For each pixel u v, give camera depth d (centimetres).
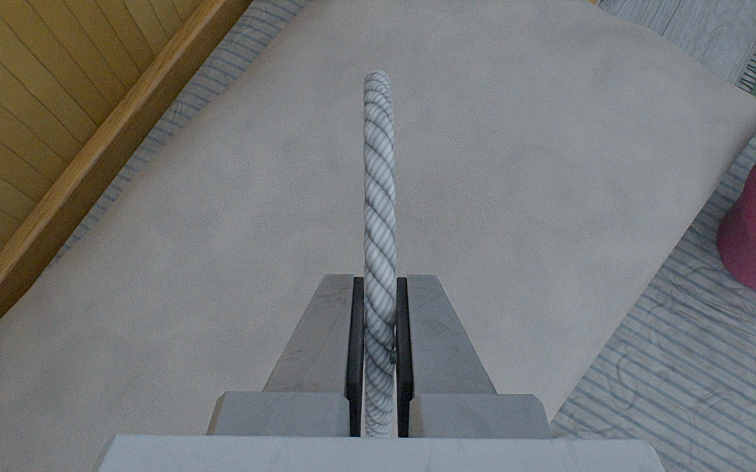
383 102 13.4
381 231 12.2
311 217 48.3
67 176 67.9
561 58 51.2
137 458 7.0
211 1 74.6
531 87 50.2
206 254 46.6
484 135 49.5
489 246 46.4
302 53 52.3
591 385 58.1
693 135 53.2
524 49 51.2
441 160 49.3
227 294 45.7
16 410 44.1
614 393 58.0
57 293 47.5
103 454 7.1
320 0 56.3
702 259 61.8
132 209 48.7
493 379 44.5
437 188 49.0
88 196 70.9
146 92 71.1
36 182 64.9
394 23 52.5
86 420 42.6
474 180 48.9
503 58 51.1
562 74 50.7
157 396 43.0
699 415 57.5
